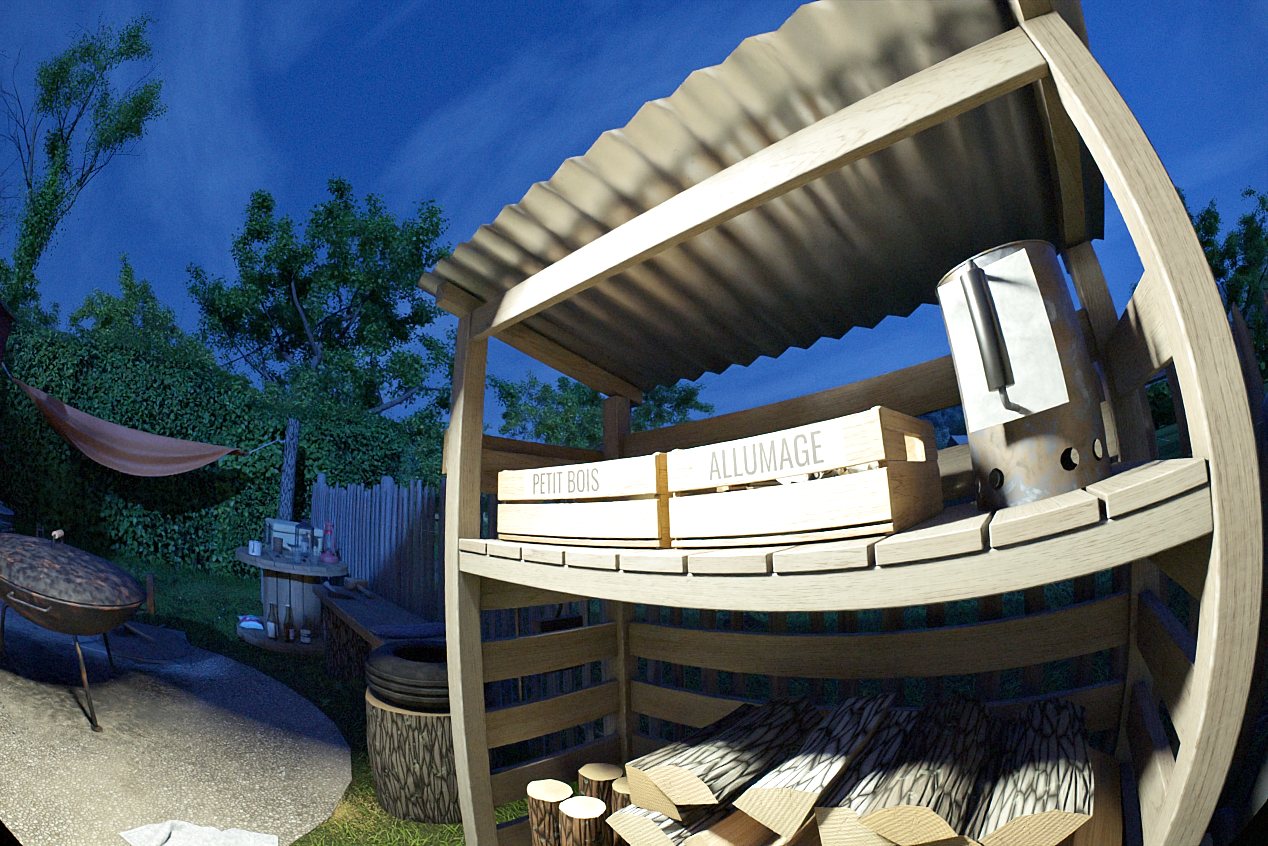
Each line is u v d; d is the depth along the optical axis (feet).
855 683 2.298
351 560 8.649
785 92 1.814
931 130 1.792
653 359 3.803
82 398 7.890
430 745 2.705
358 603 5.779
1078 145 1.446
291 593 6.688
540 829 1.778
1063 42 1.022
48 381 7.065
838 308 2.996
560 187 2.358
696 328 3.294
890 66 1.582
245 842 1.179
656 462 2.081
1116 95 0.881
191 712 2.651
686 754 1.514
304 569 6.665
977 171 1.878
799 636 2.374
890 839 0.758
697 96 1.874
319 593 6.092
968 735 1.134
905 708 1.794
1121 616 1.171
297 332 51.551
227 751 2.294
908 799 0.830
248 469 11.318
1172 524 0.579
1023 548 0.867
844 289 2.744
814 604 1.214
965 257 2.342
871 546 1.187
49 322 18.101
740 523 1.688
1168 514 0.597
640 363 3.861
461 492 2.724
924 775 0.945
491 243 2.825
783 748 1.601
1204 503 0.523
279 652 5.693
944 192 2.021
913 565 1.062
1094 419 1.122
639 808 1.449
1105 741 0.994
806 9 1.500
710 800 1.239
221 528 9.990
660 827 1.291
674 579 1.576
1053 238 2.114
